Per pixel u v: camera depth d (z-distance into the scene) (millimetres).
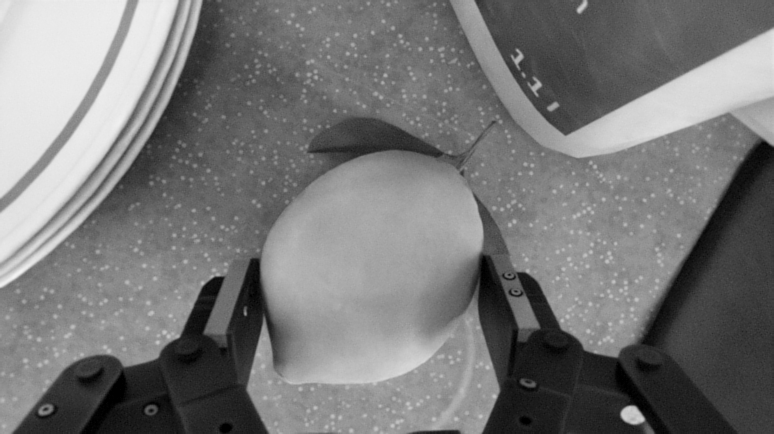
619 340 207
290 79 205
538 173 208
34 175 159
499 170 207
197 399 106
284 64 205
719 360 204
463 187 171
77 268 198
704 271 207
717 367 203
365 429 201
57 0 165
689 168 211
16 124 162
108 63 161
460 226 155
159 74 169
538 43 151
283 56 205
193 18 180
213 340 129
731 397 202
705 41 101
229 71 204
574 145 187
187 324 142
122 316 198
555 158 208
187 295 199
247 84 204
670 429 107
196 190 201
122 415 119
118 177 177
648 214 209
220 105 203
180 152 202
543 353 126
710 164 211
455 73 208
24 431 105
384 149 192
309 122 204
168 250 200
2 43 170
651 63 117
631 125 152
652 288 208
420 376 202
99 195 176
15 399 195
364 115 206
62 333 197
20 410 195
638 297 208
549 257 207
